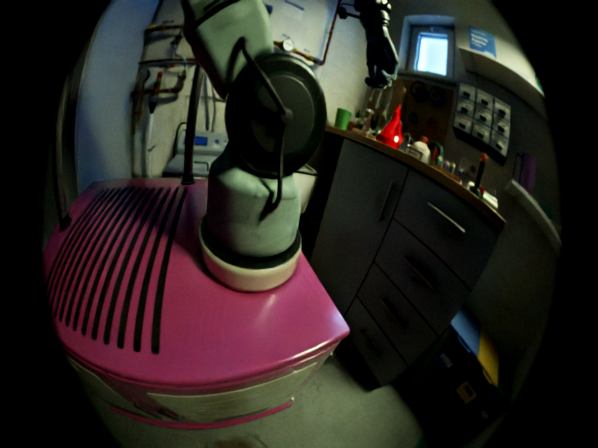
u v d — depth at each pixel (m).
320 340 0.195
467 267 0.325
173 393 0.101
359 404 0.539
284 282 0.256
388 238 0.615
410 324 0.493
